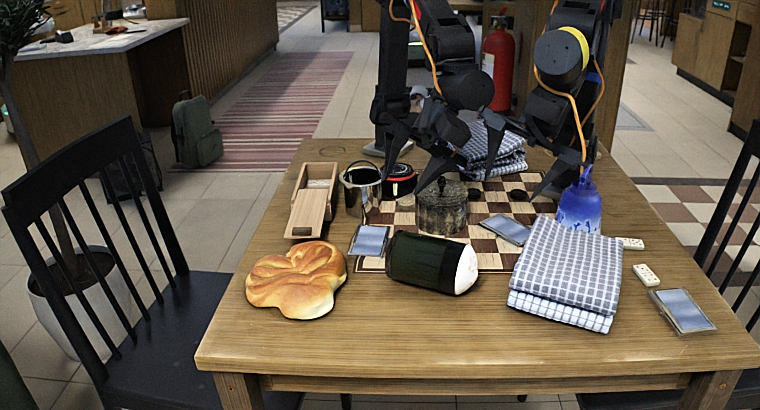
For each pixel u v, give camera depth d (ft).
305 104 12.875
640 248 2.743
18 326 5.605
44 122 8.705
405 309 2.354
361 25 21.848
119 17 10.014
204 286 3.997
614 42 6.701
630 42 20.792
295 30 22.790
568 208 2.752
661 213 7.948
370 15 21.591
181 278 4.086
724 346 2.074
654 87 14.561
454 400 4.825
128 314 5.337
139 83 11.068
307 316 2.251
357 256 2.685
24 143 4.189
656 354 2.057
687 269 2.582
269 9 17.307
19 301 6.020
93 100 8.494
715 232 3.825
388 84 3.541
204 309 3.750
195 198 8.503
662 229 2.940
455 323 2.267
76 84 8.349
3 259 6.857
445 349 2.126
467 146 3.527
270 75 15.552
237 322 2.269
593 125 2.965
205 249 7.136
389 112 3.665
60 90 8.402
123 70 8.228
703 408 2.239
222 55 13.072
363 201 3.018
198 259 6.917
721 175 9.217
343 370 2.075
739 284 6.273
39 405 4.602
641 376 2.297
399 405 4.780
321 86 14.312
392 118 2.659
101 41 8.630
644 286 2.468
